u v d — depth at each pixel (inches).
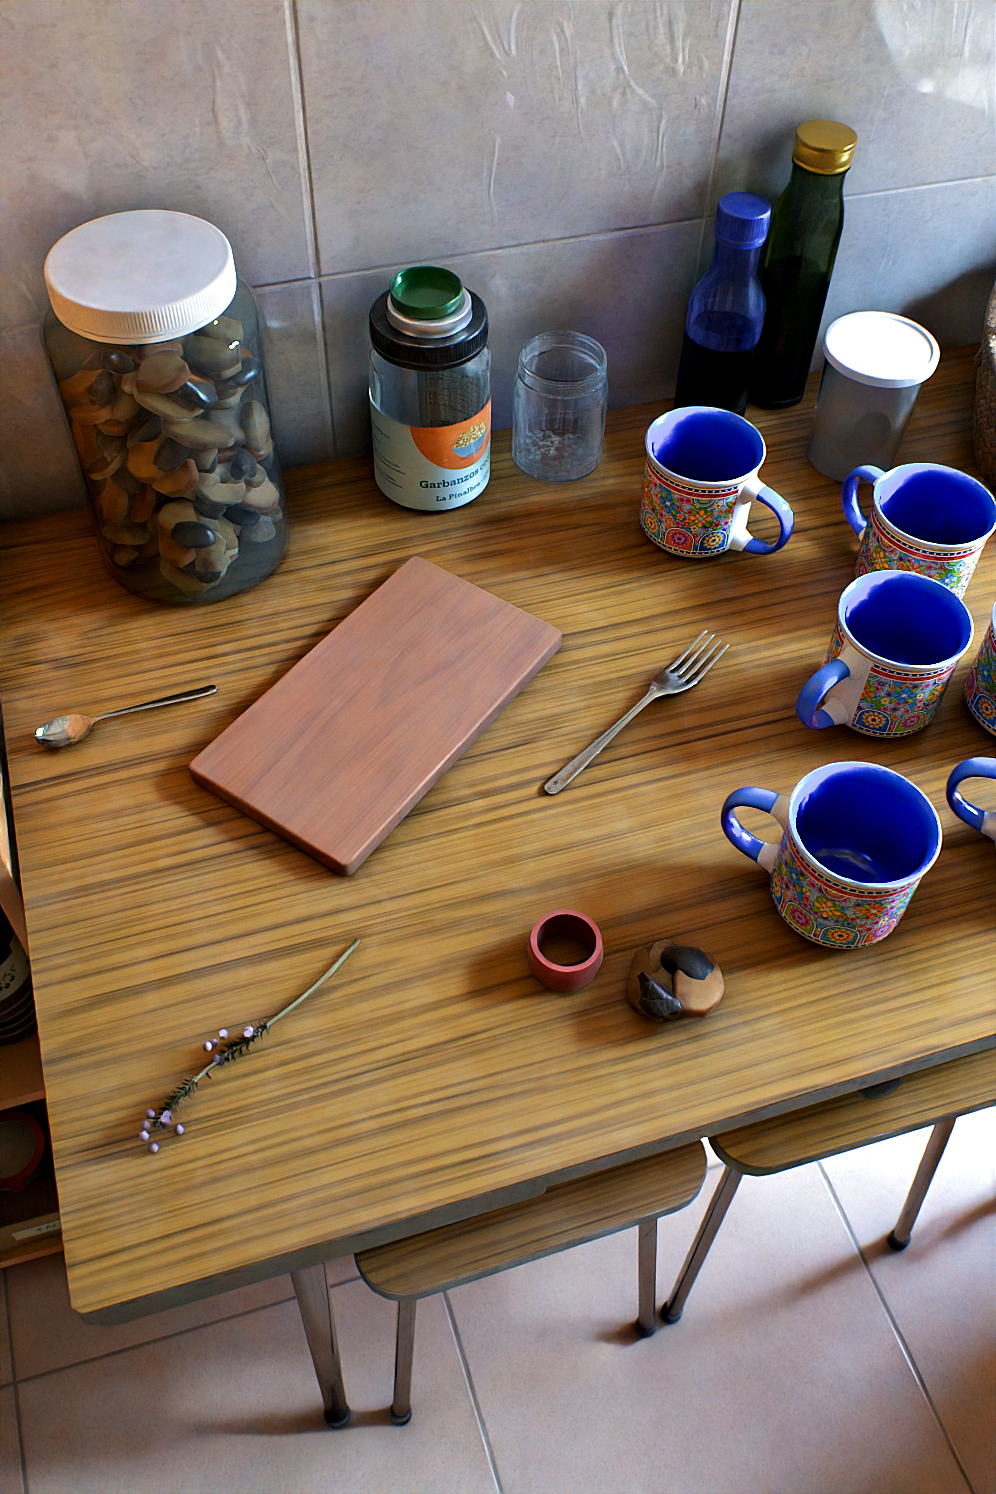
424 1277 40.62
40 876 35.14
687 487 40.48
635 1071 32.07
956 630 37.27
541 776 37.55
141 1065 31.89
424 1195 30.08
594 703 39.27
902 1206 60.02
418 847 35.97
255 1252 29.20
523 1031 32.66
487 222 41.10
